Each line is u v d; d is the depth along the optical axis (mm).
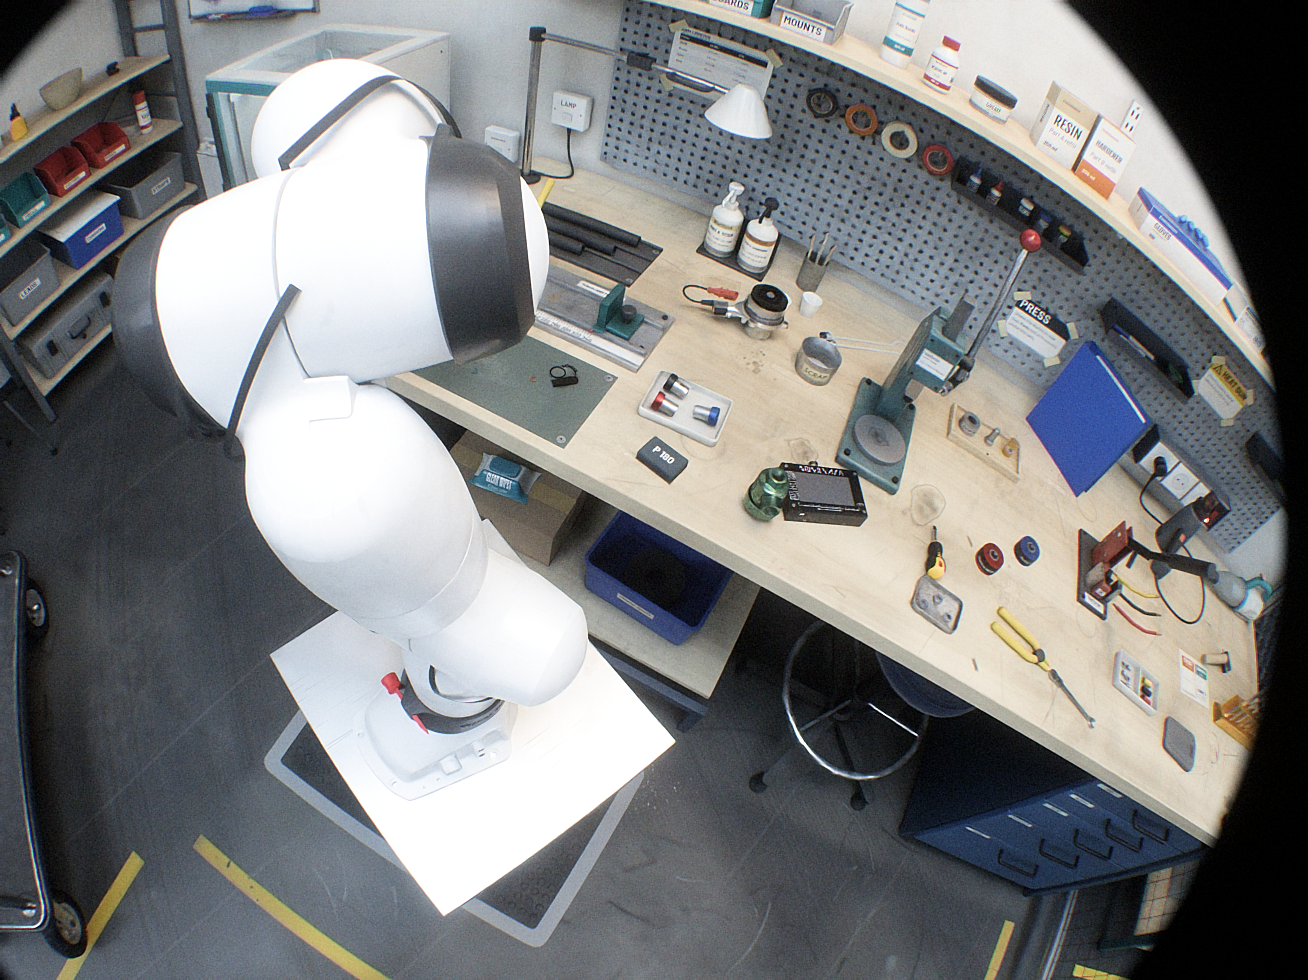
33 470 1839
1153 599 929
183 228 229
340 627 871
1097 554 924
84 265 1789
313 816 1431
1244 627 923
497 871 725
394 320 247
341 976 1221
